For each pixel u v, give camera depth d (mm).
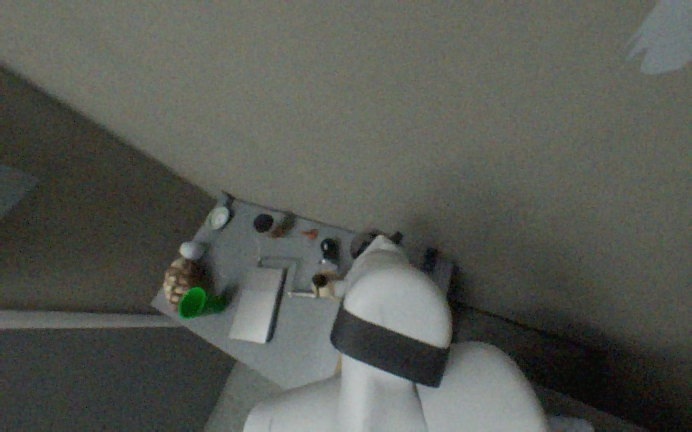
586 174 221
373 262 181
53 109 609
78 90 487
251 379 1433
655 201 221
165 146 623
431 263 616
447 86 192
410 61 185
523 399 136
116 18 258
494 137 221
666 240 263
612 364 978
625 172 205
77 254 713
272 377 588
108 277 796
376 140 287
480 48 160
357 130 283
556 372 1119
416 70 190
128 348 906
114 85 407
